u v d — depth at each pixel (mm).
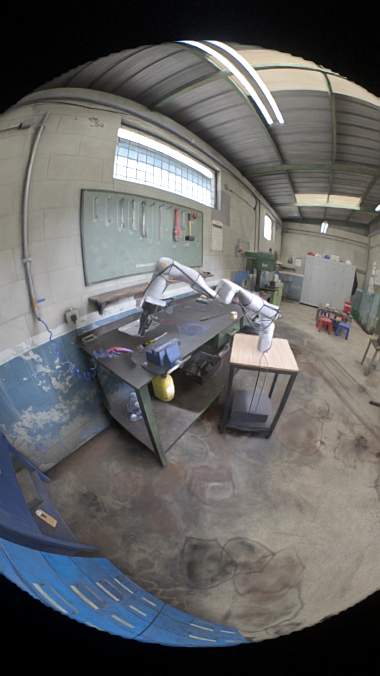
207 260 2087
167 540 643
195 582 374
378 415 1340
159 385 1444
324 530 553
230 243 2447
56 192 566
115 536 603
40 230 606
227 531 707
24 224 492
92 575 189
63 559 175
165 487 1001
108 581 189
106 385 1357
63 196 616
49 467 911
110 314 1236
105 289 1137
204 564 496
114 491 911
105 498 844
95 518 683
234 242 2544
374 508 510
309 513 714
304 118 585
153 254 1379
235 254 2670
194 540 654
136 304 1421
